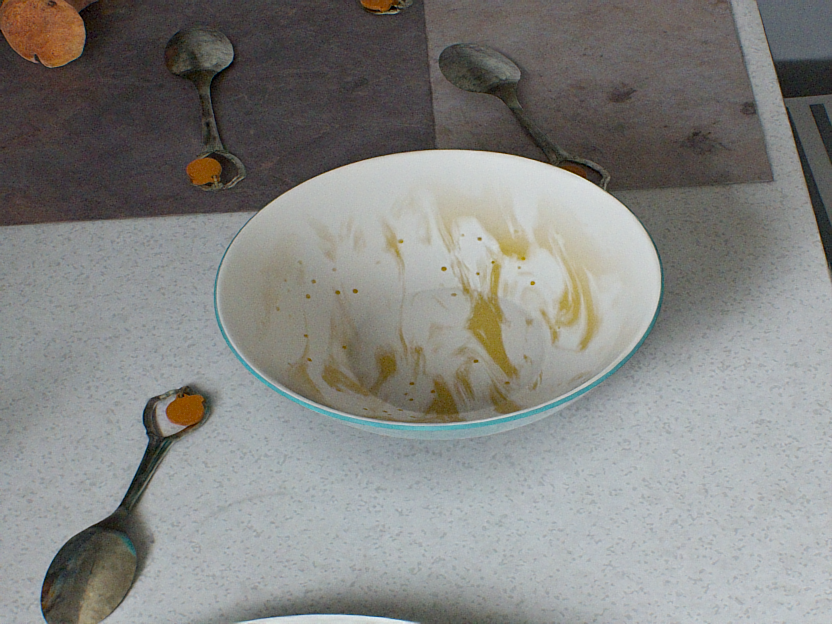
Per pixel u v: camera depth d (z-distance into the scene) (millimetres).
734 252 707
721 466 641
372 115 761
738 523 625
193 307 697
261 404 665
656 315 609
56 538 630
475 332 665
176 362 680
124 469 648
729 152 740
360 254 673
